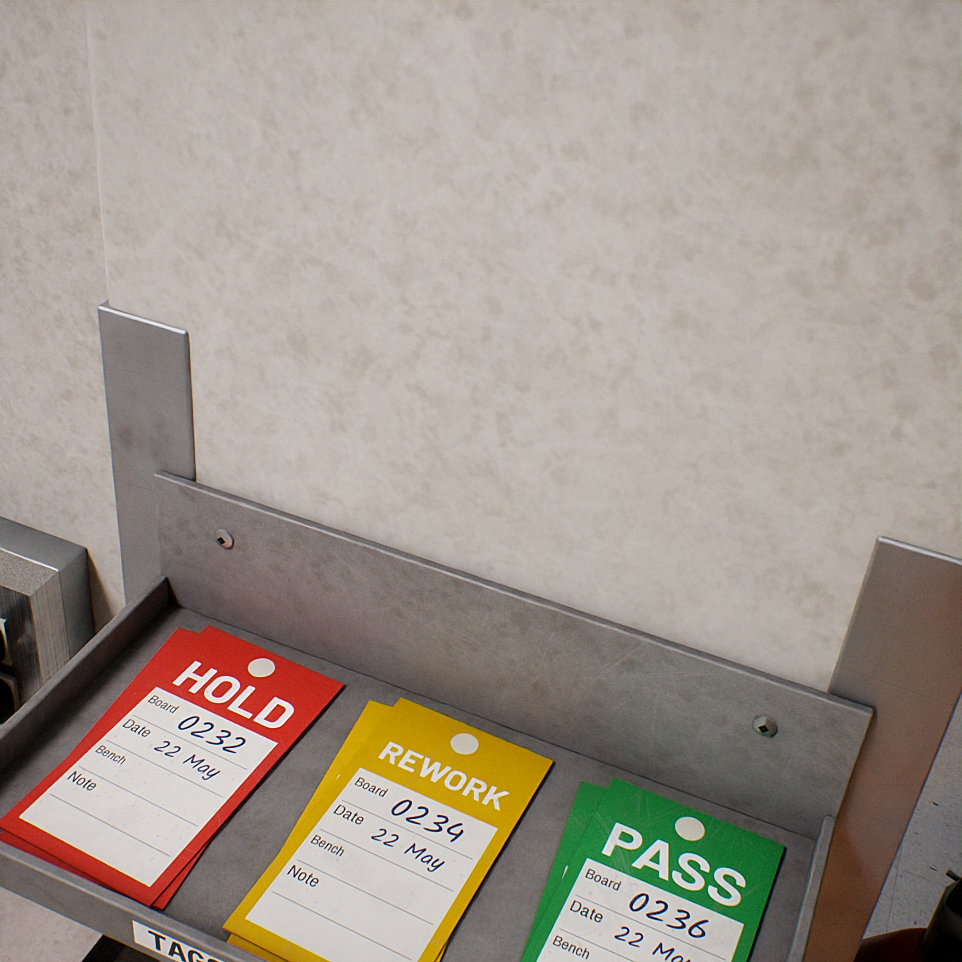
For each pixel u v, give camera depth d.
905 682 0.385
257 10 0.361
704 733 0.421
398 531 0.438
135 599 0.477
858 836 0.422
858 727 0.395
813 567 0.380
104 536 0.643
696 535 0.391
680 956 0.383
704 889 0.403
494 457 0.406
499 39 0.337
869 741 0.401
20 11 0.504
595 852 0.412
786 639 0.396
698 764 0.429
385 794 0.425
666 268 0.351
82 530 0.647
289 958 0.372
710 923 0.393
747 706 0.408
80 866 0.392
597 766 0.445
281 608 0.473
